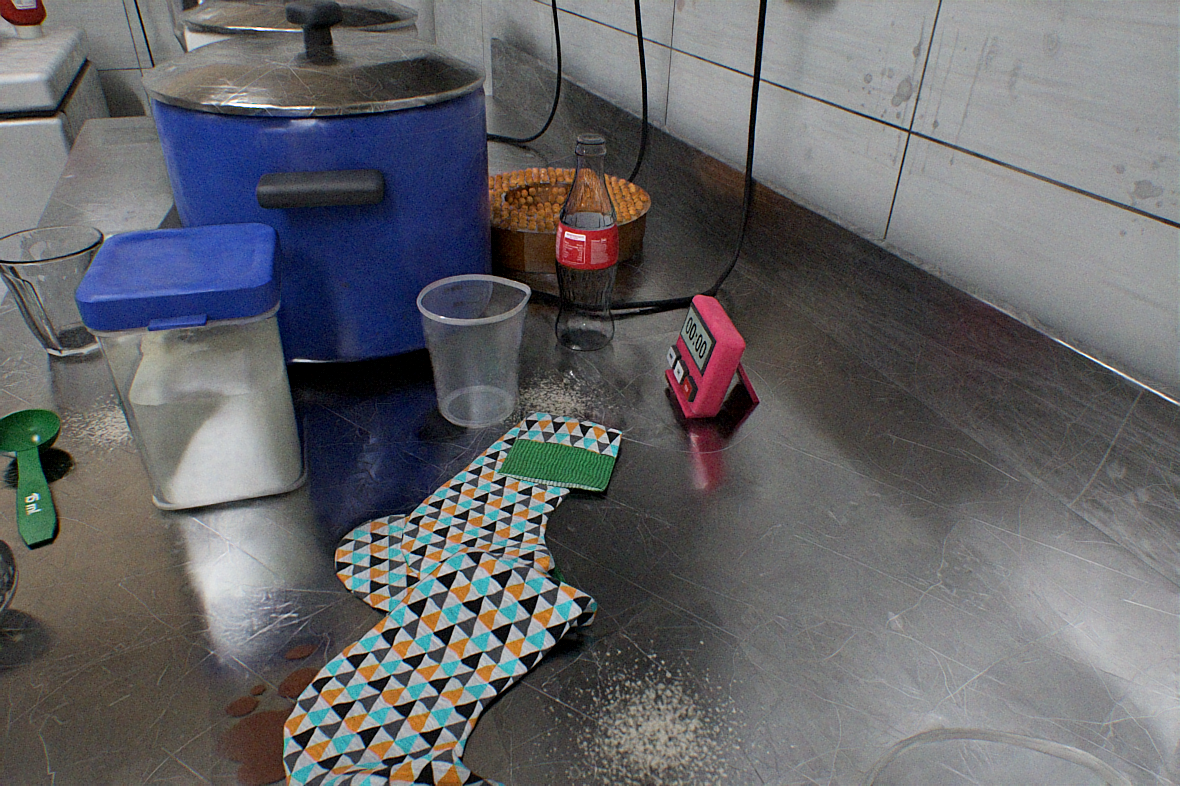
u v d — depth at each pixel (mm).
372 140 539
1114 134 476
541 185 925
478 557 427
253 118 519
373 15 837
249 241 482
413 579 446
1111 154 480
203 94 523
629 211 843
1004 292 569
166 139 562
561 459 541
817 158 729
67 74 1537
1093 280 506
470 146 609
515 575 421
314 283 578
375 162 547
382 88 539
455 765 321
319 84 529
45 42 1624
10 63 1434
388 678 389
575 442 554
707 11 851
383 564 456
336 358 613
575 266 634
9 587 421
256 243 475
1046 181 523
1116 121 473
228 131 524
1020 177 540
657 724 375
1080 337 521
